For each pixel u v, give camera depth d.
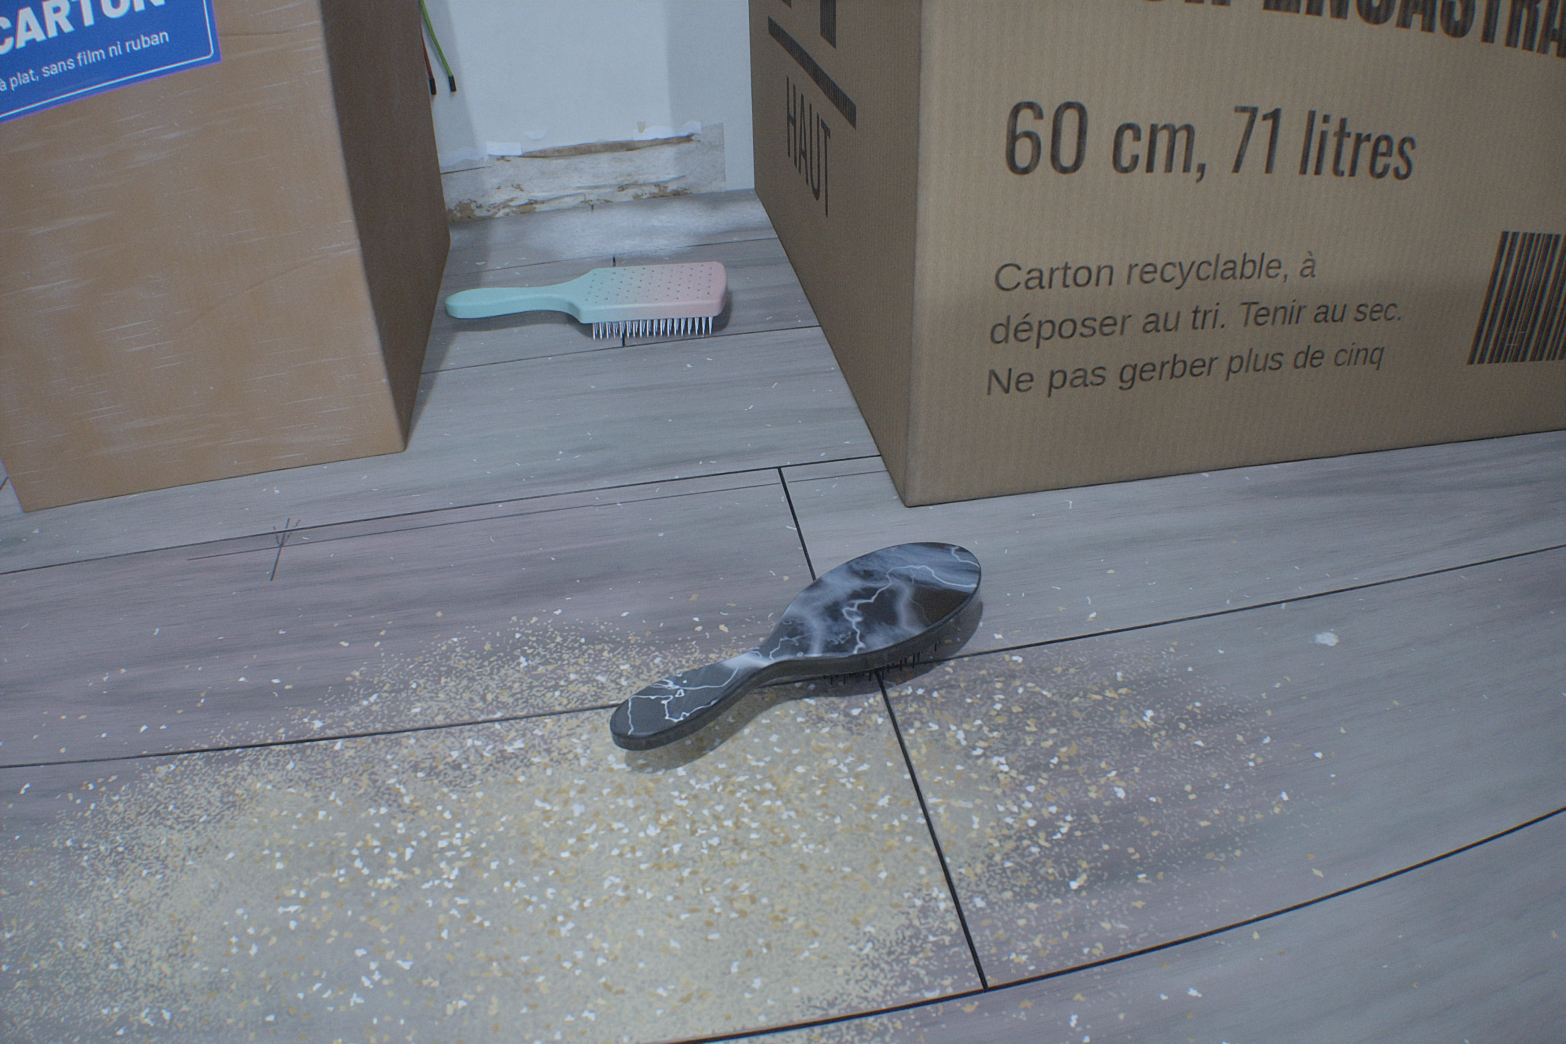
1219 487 0.725
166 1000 0.419
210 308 0.676
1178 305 0.651
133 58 0.559
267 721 0.564
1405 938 0.437
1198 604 0.630
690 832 0.509
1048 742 0.549
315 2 0.571
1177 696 0.571
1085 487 0.726
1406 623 0.609
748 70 1.110
